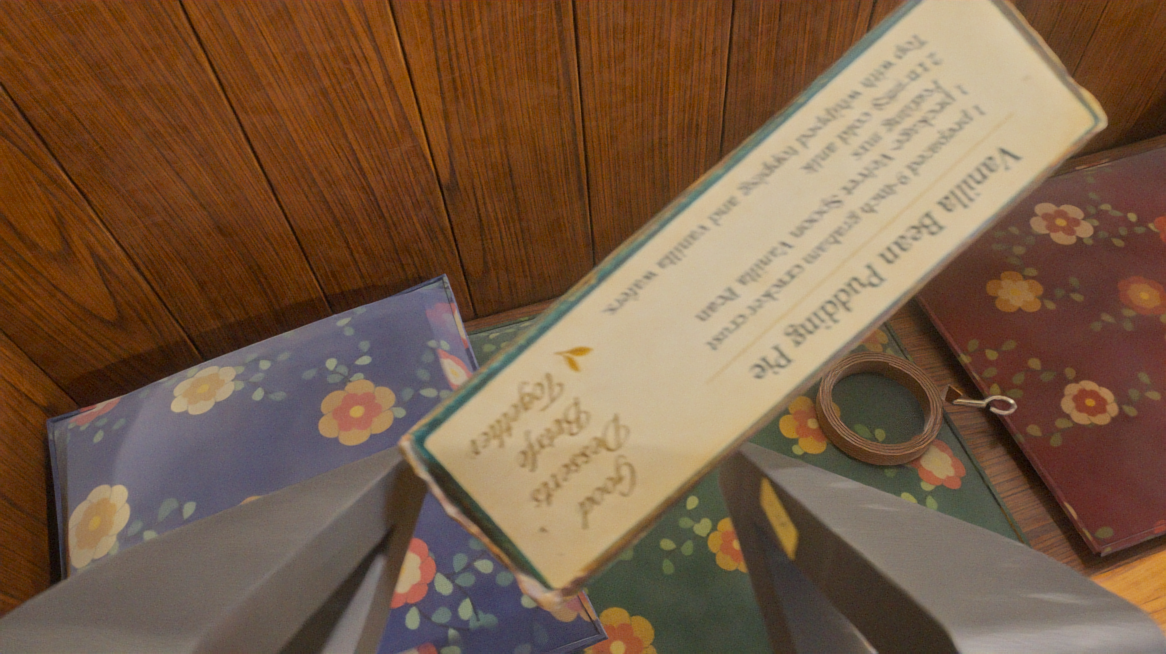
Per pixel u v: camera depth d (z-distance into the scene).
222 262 0.731
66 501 0.641
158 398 0.670
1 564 0.630
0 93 0.557
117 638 0.070
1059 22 0.802
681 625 0.630
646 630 0.628
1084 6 0.794
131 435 0.645
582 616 0.585
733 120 0.779
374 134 0.674
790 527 0.109
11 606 0.627
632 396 0.117
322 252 0.757
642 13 0.659
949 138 0.115
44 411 0.752
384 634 0.545
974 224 0.115
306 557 0.093
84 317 0.732
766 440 0.718
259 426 0.634
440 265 0.815
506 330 0.825
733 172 0.115
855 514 0.101
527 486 0.118
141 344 0.779
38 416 0.740
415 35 0.617
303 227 0.728
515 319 0.882
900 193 0.115
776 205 0.115
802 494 0.109
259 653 0.082
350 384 0.658
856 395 0.741
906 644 0.079
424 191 0.737
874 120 0.115
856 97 0.115
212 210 0.685
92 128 0.597
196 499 0.592
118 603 0.075
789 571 0.120
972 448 0.755
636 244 0.116
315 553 0.095
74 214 0.648
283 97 0.624
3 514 0.650
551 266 0.864
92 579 0.080
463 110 0.682
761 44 0.718
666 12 0.665
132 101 0.591
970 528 0.094
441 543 0.573
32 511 0.690
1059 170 0.967
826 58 0.752
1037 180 0.115
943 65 0.115
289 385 0.660
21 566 0.654
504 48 0.648
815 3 0.701
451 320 0.754
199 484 0.600
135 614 0.074
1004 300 0.799
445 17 0.613
